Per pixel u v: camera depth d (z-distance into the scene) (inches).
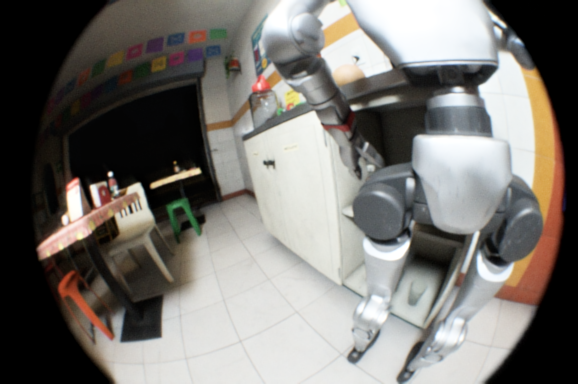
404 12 2.80
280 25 4.91
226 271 42.00
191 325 22.73
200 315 25.98
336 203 23.24
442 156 4.63
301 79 7.53
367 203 8.50
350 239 26.50
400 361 11.75
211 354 16.80
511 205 2.89
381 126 28.23
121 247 26.21
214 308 28.51
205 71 95.20
